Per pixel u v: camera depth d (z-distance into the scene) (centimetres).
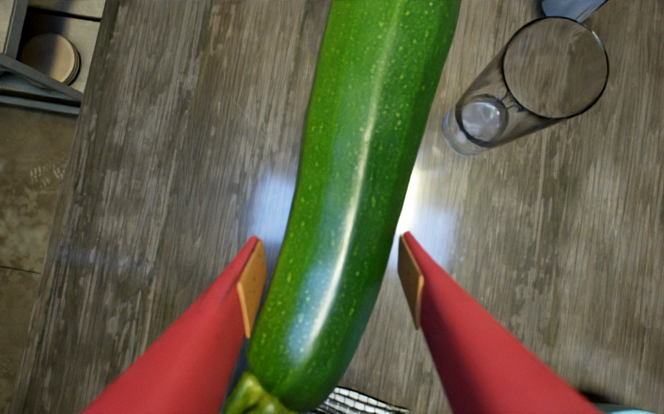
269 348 9.0
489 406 5.1
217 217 36.2
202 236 36.1
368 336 35.3
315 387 9.0
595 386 34.7
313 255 9.5
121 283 35.9
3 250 128.4
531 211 35.8
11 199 129.4
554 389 5.0
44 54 99.2
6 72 101.6
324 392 9.2
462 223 35.8
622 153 35.9
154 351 6.0
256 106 36.7
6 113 131.2
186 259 36.0
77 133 36.8
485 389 5.3
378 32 10.4
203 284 35.8
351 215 9.6
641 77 36.3
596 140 36.1
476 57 36.7
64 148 130.2
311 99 11.3
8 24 76.4
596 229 35.6
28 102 117.4
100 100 37.0
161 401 5.1
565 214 35.7
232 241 36.0
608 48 36.6
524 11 36.9
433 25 10.9
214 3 37.4
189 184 36.4
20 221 128.9
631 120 36.1
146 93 37.0
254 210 36.2
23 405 35.4
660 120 36.1
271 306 9.5
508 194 35.9
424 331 8.5
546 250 35.5
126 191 36.4
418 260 9.2
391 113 10.3
